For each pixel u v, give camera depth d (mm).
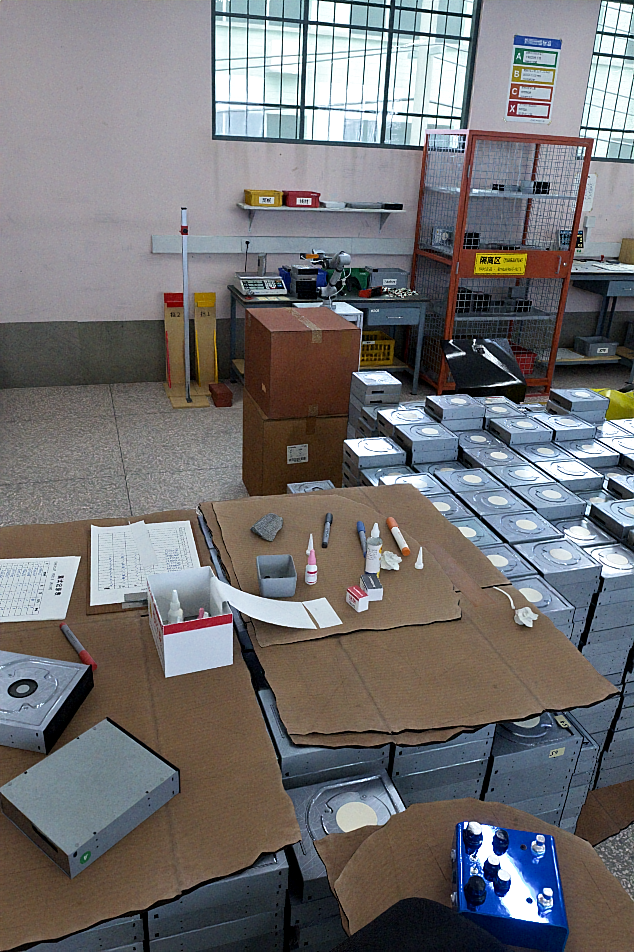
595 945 790
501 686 1175
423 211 5816
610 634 1938
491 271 5362
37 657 1128
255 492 3811
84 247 5190
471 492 2163
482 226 6015
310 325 3482
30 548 1501
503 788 1209
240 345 5817
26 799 886
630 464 2475
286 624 1267
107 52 4746
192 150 5140
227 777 989
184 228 4840
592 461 2474
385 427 2601
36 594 1349
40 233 5069
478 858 828
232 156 5234
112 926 840
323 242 5636
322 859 881
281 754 1038
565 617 1639
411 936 664
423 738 1075
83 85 4782
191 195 5260
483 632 1307
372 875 857
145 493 3952
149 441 4620
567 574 1787
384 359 5945
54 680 1083
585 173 5269
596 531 2071
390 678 1181
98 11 4638
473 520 2005
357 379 2894
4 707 1026
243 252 5489
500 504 2097
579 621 1883
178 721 1079
